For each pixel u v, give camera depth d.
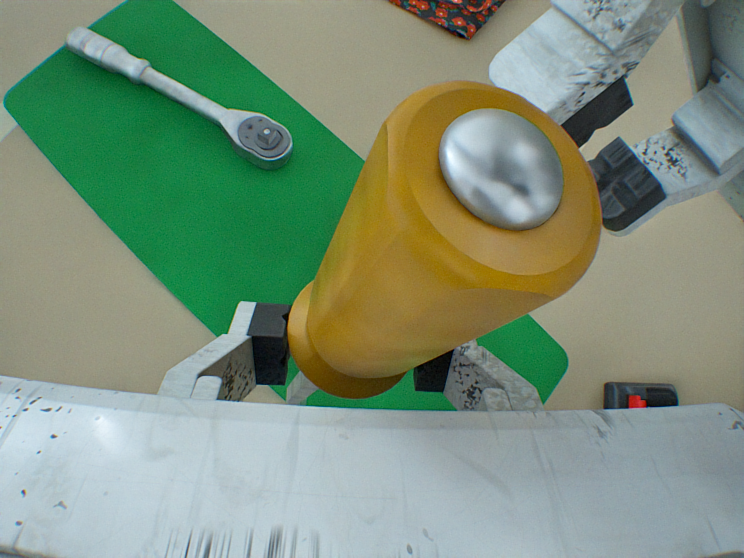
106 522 0.065
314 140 0.420
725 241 0.507
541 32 0.073
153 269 0.371
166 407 0.086
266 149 0.386
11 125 0.371
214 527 0.067
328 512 0.071
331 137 0.424
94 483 0.070
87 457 0.074
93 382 0.347
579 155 0.058
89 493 0.068
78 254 0.364
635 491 0.076
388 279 0.057
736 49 0.085
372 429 0.086
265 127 0.377
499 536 0.069
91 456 0.074
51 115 0.377
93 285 0.362
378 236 0.054
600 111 0.073
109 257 0.369
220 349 0.114
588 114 0.073
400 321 0.064
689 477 0.078
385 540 0.068
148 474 0.073
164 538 0.064
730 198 0.140
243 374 0.122
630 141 0.502
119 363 0.354
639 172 0.104
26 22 0.393
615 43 0.062
